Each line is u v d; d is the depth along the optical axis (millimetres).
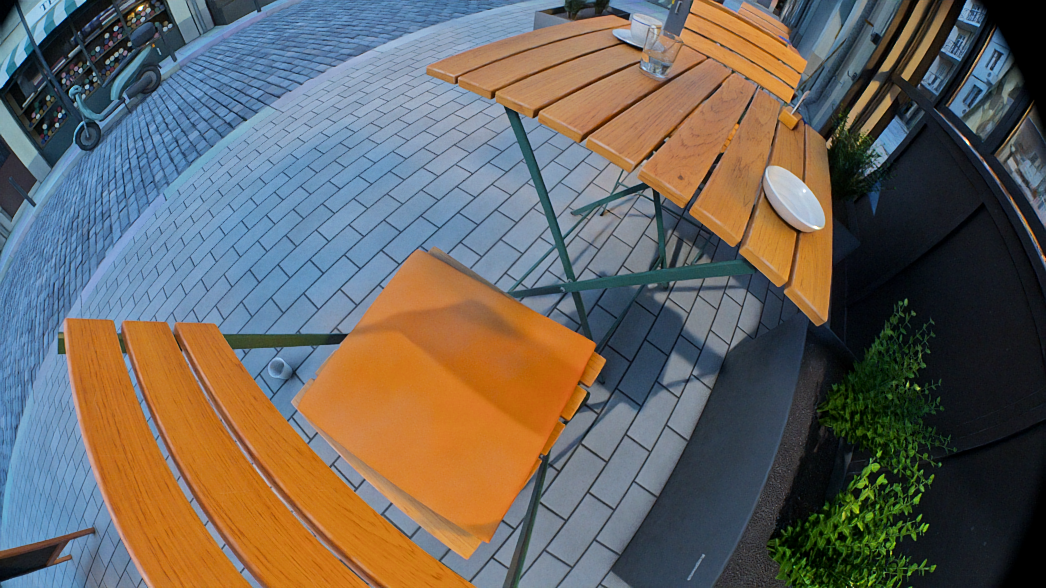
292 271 1047
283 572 129
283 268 1051
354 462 408
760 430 562
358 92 1572
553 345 457
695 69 460
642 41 459
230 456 174
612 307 1040
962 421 230
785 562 337
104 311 919
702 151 326
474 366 438
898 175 771
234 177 1269
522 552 288
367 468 406
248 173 1277
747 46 626
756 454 525
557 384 435
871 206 992
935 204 494
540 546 737
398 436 394
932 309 467
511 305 482
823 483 476
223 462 165
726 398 797
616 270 1101
